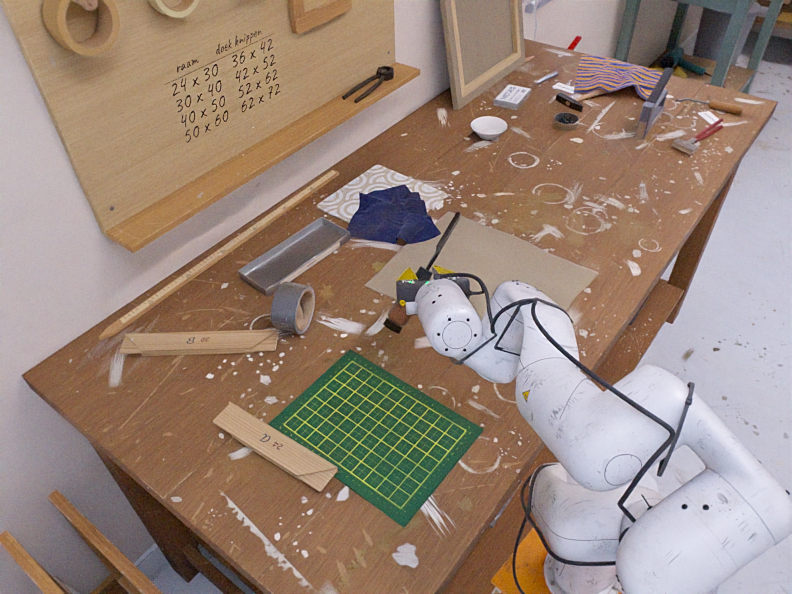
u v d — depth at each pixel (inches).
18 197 41.12
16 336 45.14
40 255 44.04
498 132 68.70
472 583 61.93
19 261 42.99
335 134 64.30
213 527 37.54
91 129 42.40
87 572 61.76
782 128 135.62
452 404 43.46
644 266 53.05
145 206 48.48
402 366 46.01
